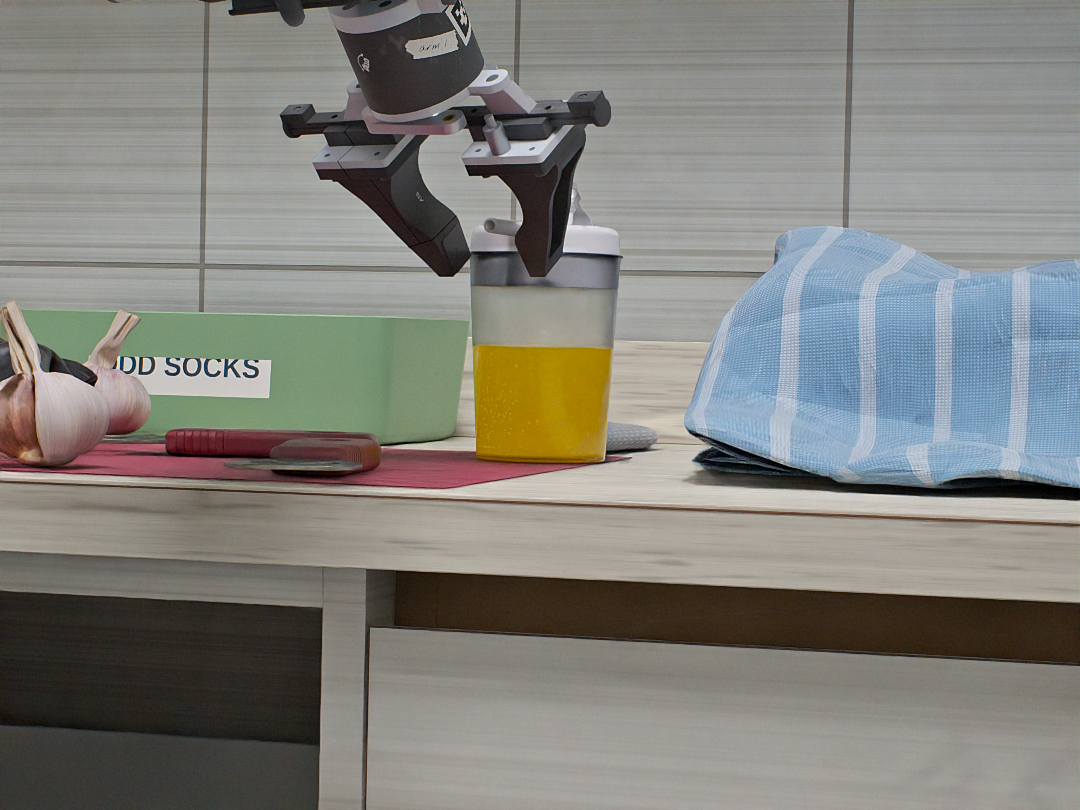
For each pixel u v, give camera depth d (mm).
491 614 1038
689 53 1523
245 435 1208
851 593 999
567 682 993
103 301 1627
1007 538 927
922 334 1146
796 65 1506
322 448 1062
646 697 984
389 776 1013
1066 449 1117
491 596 1038
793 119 1507
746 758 974
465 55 1144
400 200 1211
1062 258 1467
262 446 1206
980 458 1039
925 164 1487
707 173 1522
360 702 1016
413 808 1010
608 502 966
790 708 970
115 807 1481
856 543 942
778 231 1511
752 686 973
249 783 1461
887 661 959
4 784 1498
